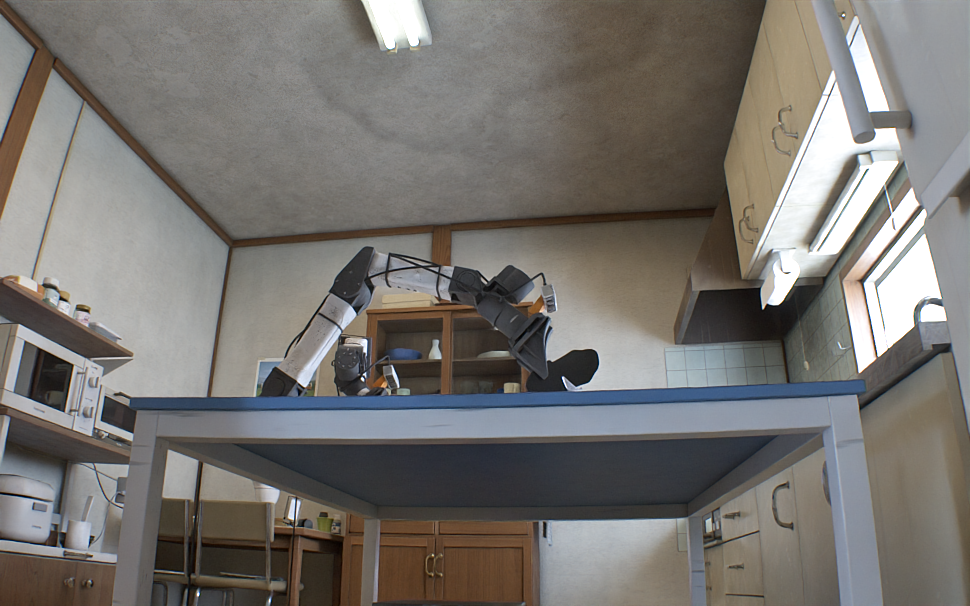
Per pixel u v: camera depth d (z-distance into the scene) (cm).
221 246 444.6
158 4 260.6
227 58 292.5
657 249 404.0
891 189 223.8
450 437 97.6
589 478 161.0
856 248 259.8
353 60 295.2
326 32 279.0
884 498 113.8
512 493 188.1
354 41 284.2
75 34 273.4
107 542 312.0
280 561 373.8
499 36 280.6
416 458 138.6
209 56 290.9
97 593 234.0
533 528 318.5
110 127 330.0
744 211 272.1
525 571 304.6
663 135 340.6
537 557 337.1
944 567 91.1
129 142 342.6
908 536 103.6
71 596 220.1
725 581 258.3
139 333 351.9
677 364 376.5
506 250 420.5
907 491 104.6
